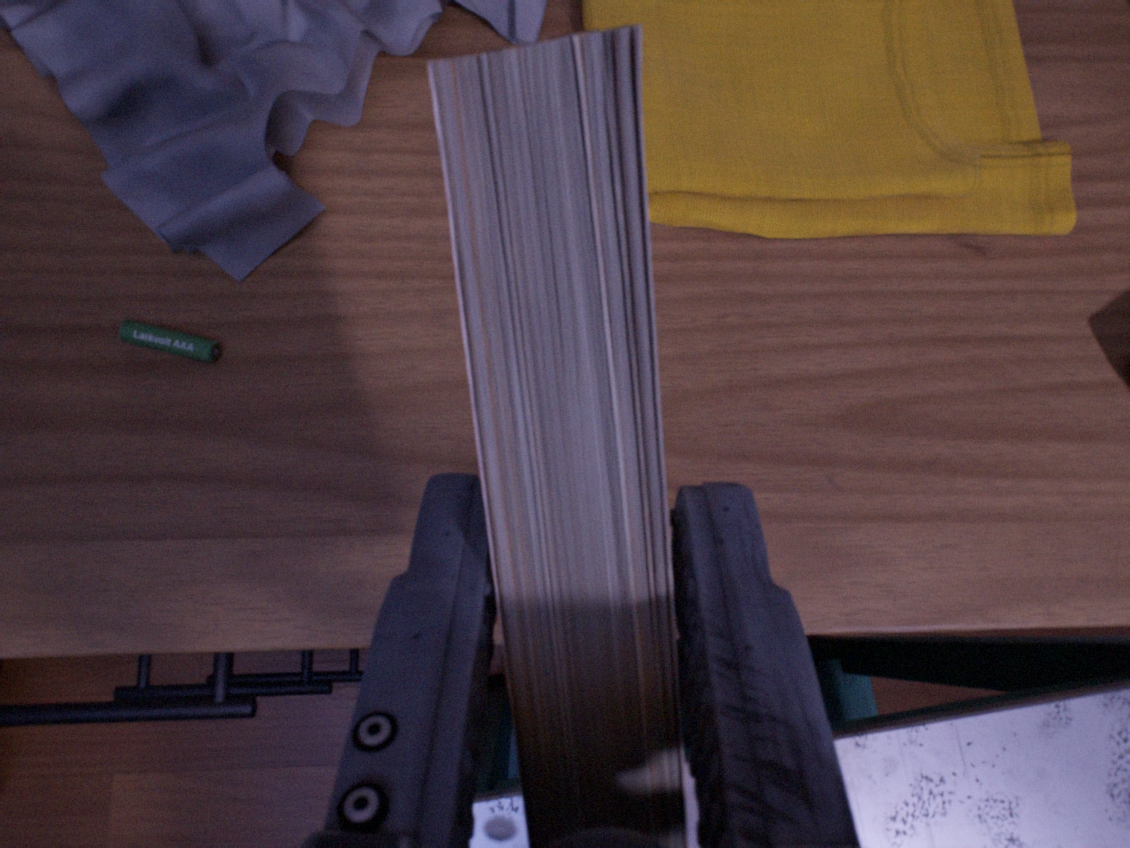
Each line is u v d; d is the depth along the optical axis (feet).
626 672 0.365
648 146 1.363
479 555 0.362
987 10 1.559
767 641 0.326
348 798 0.265
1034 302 1.432
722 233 1.427
